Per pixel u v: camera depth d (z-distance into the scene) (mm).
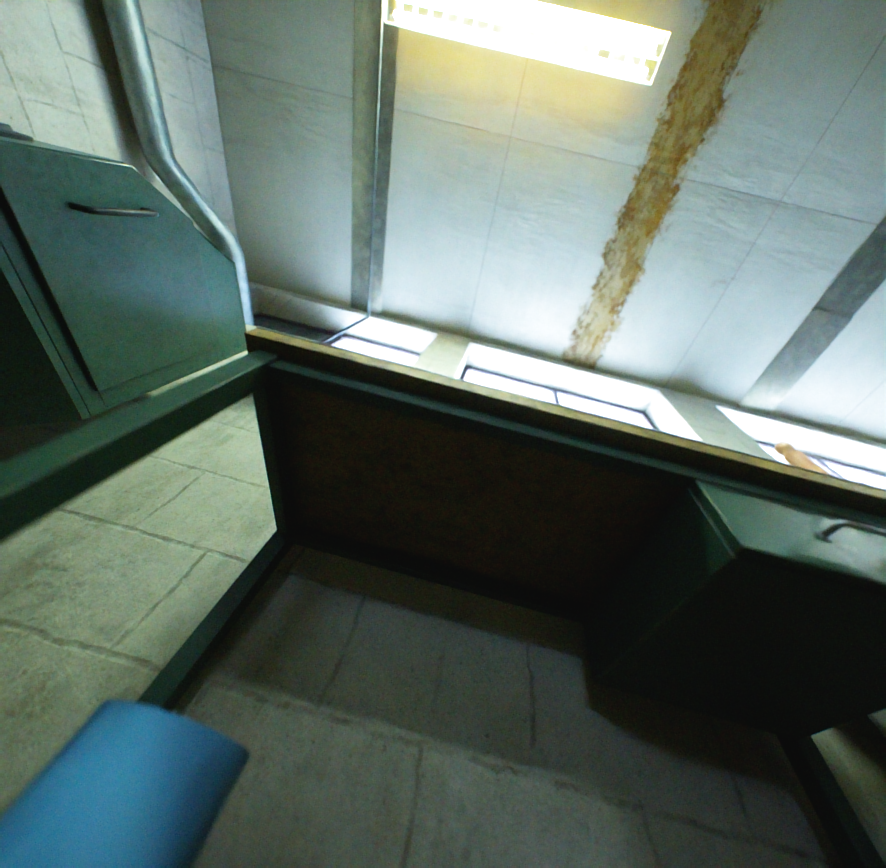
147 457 1070
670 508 593
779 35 1741
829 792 627
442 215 2423
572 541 746
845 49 1727
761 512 511
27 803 293
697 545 510
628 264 2404
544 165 2188
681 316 2528
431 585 905
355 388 574
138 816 299
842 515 554
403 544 853
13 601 685
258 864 486
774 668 563
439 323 2871
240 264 2170
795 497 572
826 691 574
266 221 2649
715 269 2334
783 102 1862
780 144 1954
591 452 565
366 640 760
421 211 2434
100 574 760
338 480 763
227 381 497
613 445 594
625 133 2043
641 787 645
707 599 496
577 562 781
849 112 1842
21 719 555
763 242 2218
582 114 2027
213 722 599
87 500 904
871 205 2036
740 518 486
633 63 1777
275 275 2879
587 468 632
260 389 602
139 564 795
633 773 661
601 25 1701
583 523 710
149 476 1011
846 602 453
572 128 2069
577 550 759
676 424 2394
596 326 2674
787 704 617
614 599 693
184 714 599
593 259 2423
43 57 1482
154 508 926
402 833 537
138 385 972
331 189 2458
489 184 2285
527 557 801
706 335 2576
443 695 703
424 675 726
